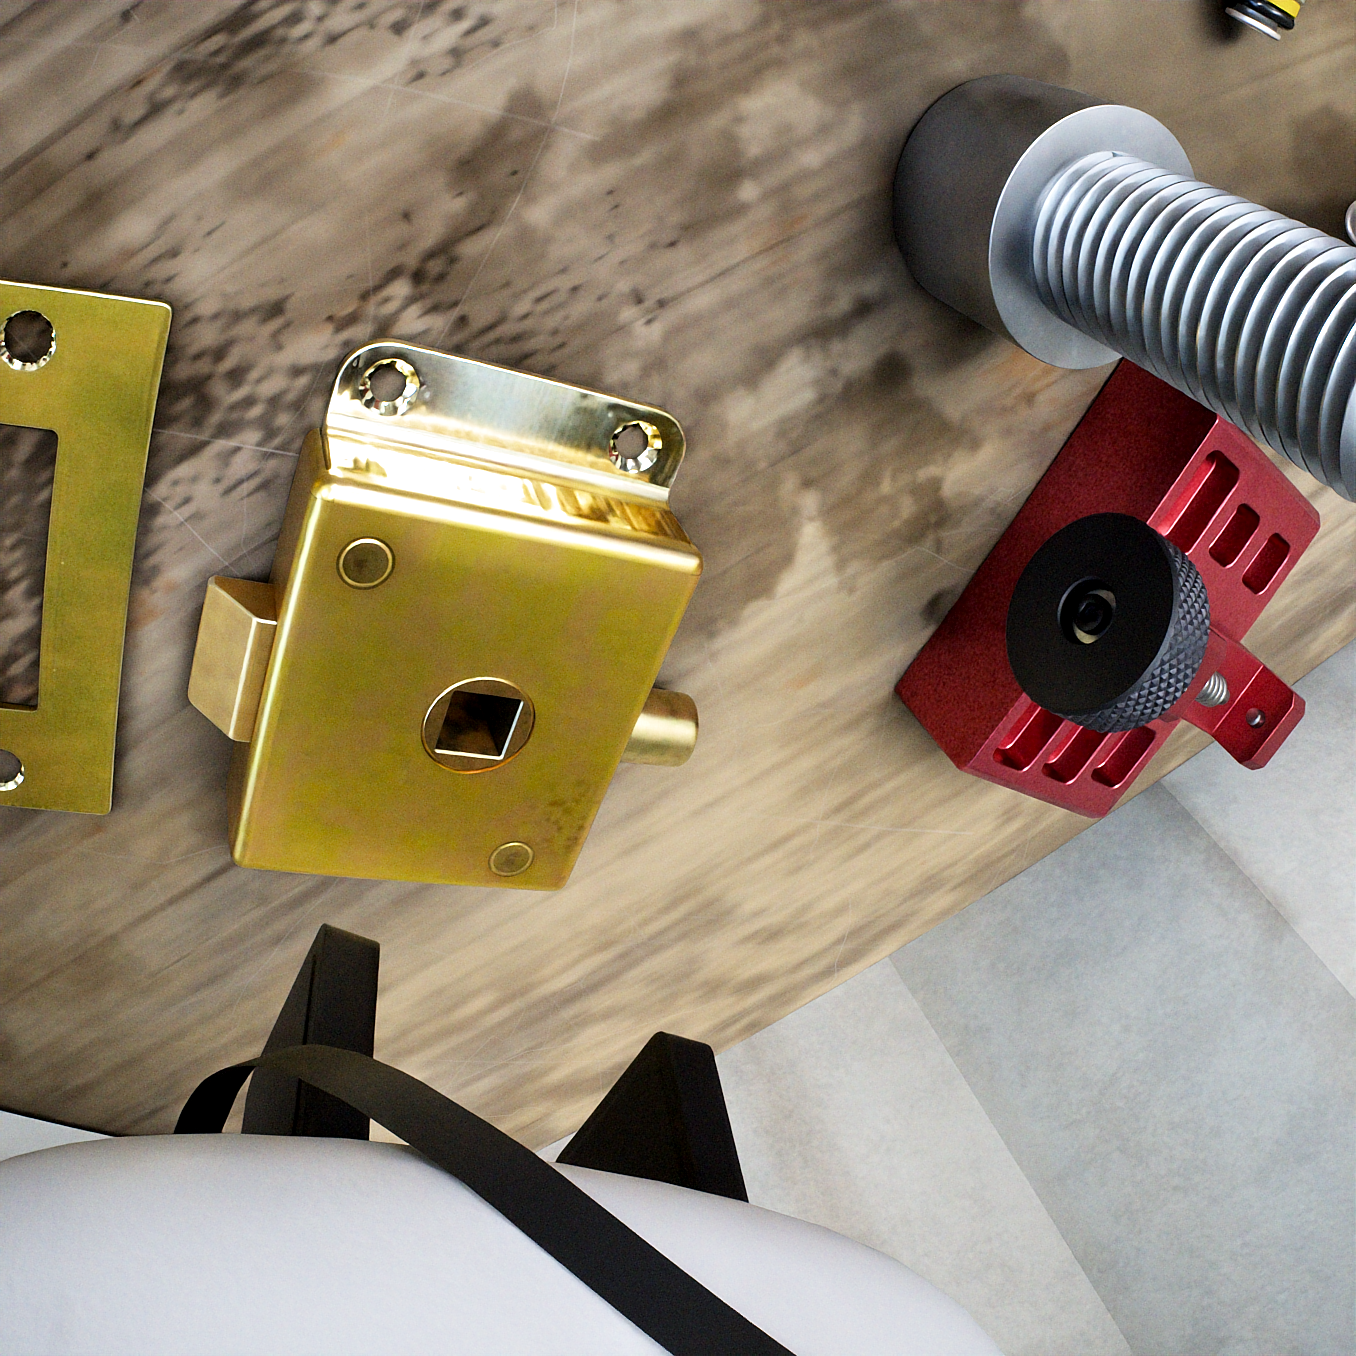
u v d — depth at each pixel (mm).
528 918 165
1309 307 76
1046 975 226
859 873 187
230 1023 157
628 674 127
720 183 112
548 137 103
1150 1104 197
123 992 145
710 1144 74
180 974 147
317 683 113
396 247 104
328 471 103
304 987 70
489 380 114
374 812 125
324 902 149
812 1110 239
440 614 114
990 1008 233
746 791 166
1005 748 157
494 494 113
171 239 95
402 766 123
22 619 110
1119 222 95
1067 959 223
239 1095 167
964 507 149
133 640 117
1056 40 113
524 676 122
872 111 112
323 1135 57
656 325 119
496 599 115
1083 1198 198
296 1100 60
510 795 131
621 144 106
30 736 117
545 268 111
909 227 118
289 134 94
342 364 108
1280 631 194
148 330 98
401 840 129
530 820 134
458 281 108
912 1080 235
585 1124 87
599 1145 83
